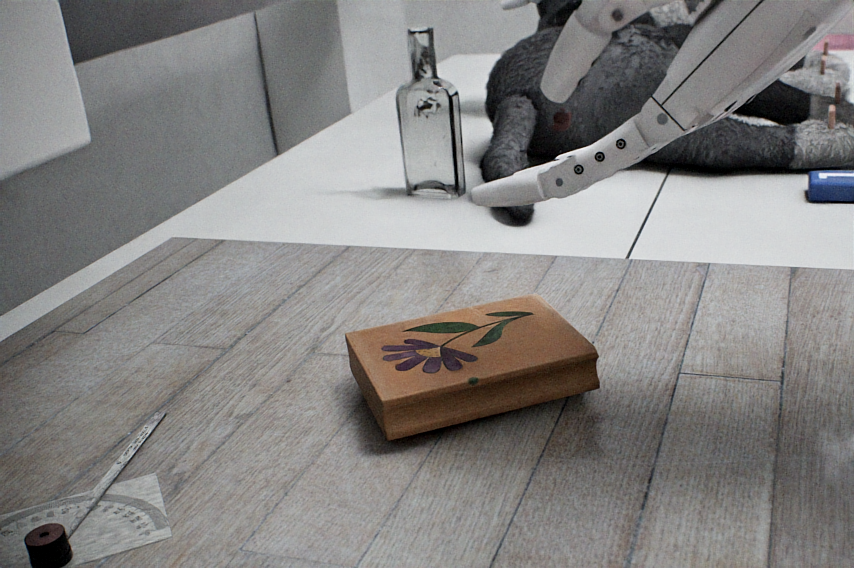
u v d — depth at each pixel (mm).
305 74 1254
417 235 644
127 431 433
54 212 936
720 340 478
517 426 417
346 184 759
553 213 668
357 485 384
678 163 746
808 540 338
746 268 557
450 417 407
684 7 908
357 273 587
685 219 641
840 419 407
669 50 737
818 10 316
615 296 533
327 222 679
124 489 390
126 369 489
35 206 912
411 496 376
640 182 718
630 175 735
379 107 996
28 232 906
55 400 464
